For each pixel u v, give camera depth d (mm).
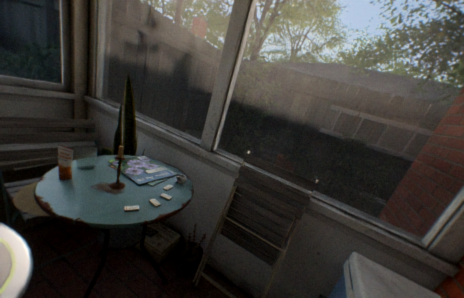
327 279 1057
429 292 718
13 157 965
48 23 2705
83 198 726
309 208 1025
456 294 764
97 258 1255
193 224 1429
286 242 1125
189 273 1299
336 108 2816
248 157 1102
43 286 1048
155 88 1416
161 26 1299
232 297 1132
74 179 812
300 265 1112
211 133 1224
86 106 1737
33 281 1058
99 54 1608
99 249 1312
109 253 1305
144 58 2197
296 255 1112
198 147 1265
